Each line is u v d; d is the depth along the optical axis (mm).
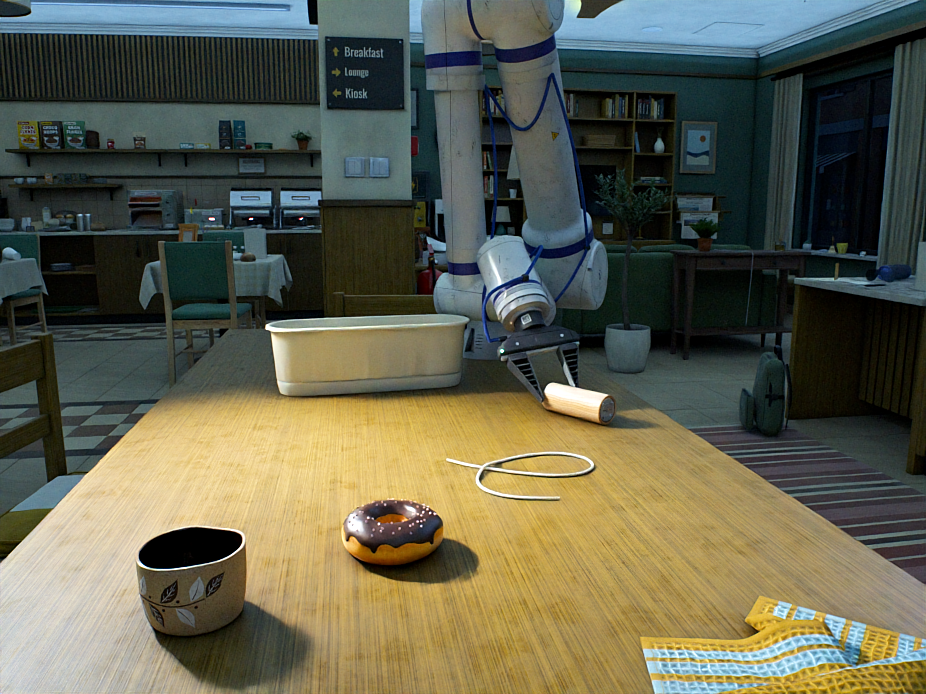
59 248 7438
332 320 1481
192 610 594
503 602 663
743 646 587
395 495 911
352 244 3336
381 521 771
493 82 7886
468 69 1384
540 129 1428
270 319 7348
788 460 3256
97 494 907
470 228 1489
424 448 1090
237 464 1018
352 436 1146
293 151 7436
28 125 7083
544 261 1606
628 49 8041
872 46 6302
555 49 1370
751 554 753
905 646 584
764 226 8330
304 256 7226
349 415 1262
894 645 586
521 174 1524
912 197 5812
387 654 584
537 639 605
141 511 857
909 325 3554
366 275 3372
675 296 5577
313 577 706
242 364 1670
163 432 1161
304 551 760
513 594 676
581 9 6318
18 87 7114
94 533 797
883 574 708
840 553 753
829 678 514
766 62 8160
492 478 969
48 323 7000
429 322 1528
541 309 1358
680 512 859
